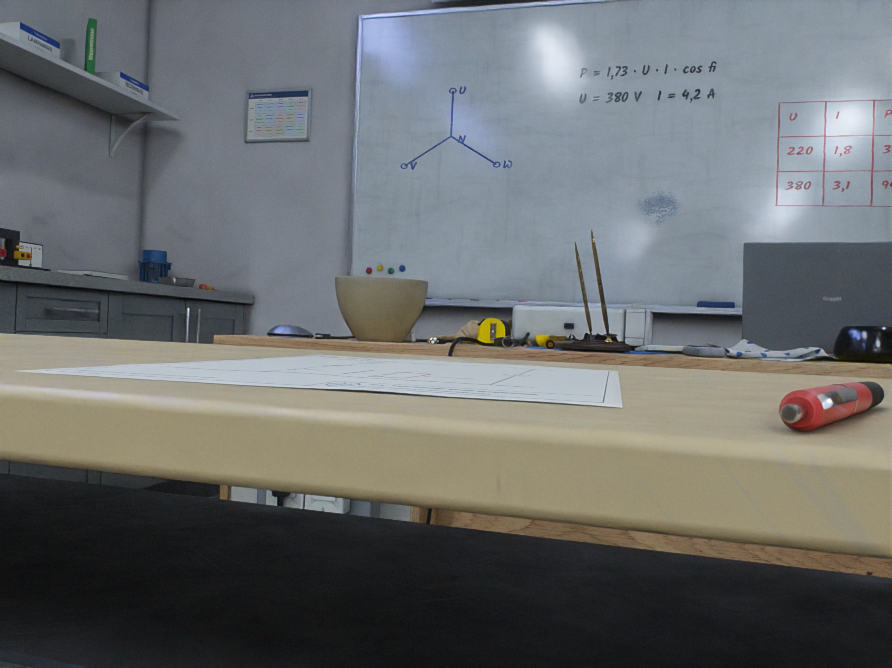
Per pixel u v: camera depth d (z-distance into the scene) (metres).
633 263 3.083
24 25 2.765
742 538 0.163
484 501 0.179
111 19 3.473
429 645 0.412
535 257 3.188
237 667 0.376
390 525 0.665
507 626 0.444
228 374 0.303
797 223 2.925
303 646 0.404
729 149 2.993
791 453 0.161
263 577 0.512
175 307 3.056
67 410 0.214
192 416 0.202
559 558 0.587
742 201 2.978
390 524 0.668
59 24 3.185
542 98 3.188
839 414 0.204
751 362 1.246
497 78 3.240
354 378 0.314
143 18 3.678
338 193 3.448
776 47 2.952
